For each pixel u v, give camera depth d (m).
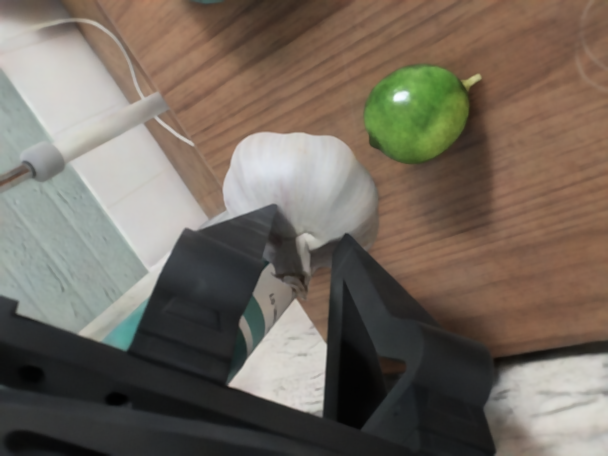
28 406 0.080
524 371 0.328
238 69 0.307
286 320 0.602
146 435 0.082
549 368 0.317
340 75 0.282
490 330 0.318
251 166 0.194
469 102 0.260
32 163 0.848
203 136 0.342
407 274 0.325
